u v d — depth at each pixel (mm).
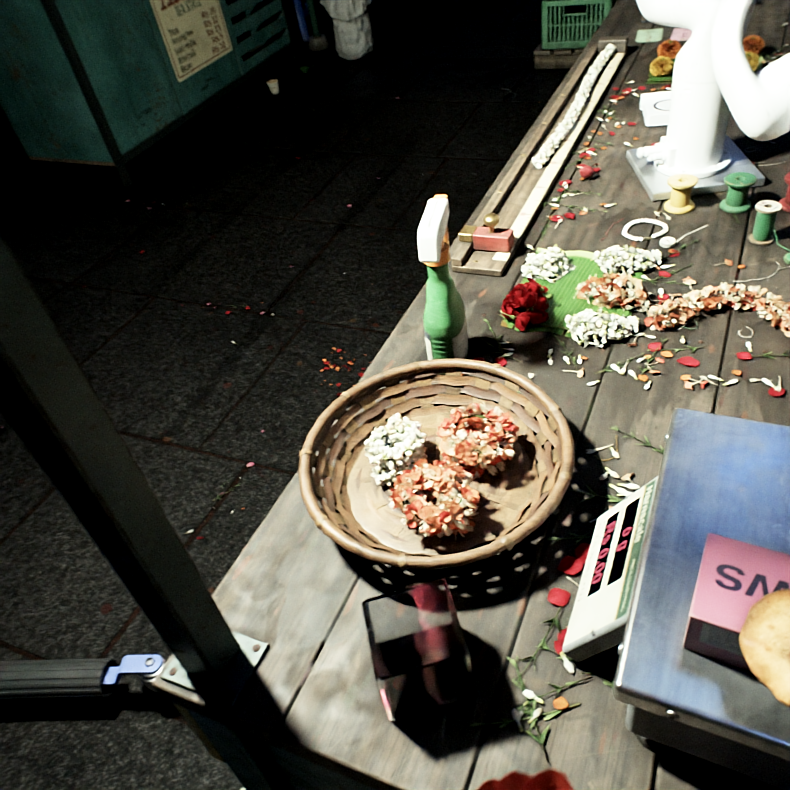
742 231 1138
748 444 653
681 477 635
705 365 922
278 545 802
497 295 1105
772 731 474
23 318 428
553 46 3760
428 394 916
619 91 1631
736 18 776
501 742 612
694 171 1250
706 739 532
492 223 1146
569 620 685
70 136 3406
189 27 3661
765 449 646
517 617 695
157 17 3466
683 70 1169
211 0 3773
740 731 479
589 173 1323
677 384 903
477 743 614
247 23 4054
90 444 491
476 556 688
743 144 1354
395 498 756
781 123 787
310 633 714
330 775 740
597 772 585
